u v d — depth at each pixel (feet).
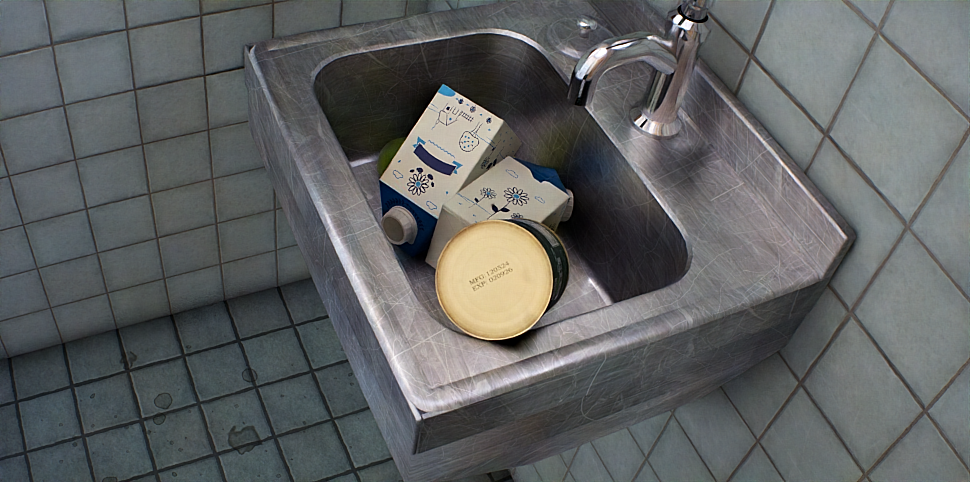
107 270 4.569
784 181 2.318
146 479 4.381
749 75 2.407
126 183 4.211
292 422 4.753
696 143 2.550
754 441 2.777
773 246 2.326
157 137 4.102
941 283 1.969
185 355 4.905
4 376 4.595
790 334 2.485
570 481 4.099
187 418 4.654
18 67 3.460
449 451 2.023
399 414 1.940
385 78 2.702
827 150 2.212
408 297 2.028
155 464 4.445
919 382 2.096
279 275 5.255
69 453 4.385
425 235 2.567
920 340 2.066
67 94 3.682
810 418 2.508
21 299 4.411
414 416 1.842
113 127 3.934
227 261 4.960
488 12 2.810
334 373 4.998
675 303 2.141
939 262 1.962
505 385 1.911
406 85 2.757
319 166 2.248
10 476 4.230
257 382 4.876
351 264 2.056
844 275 2.262
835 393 2.389
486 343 1.980
